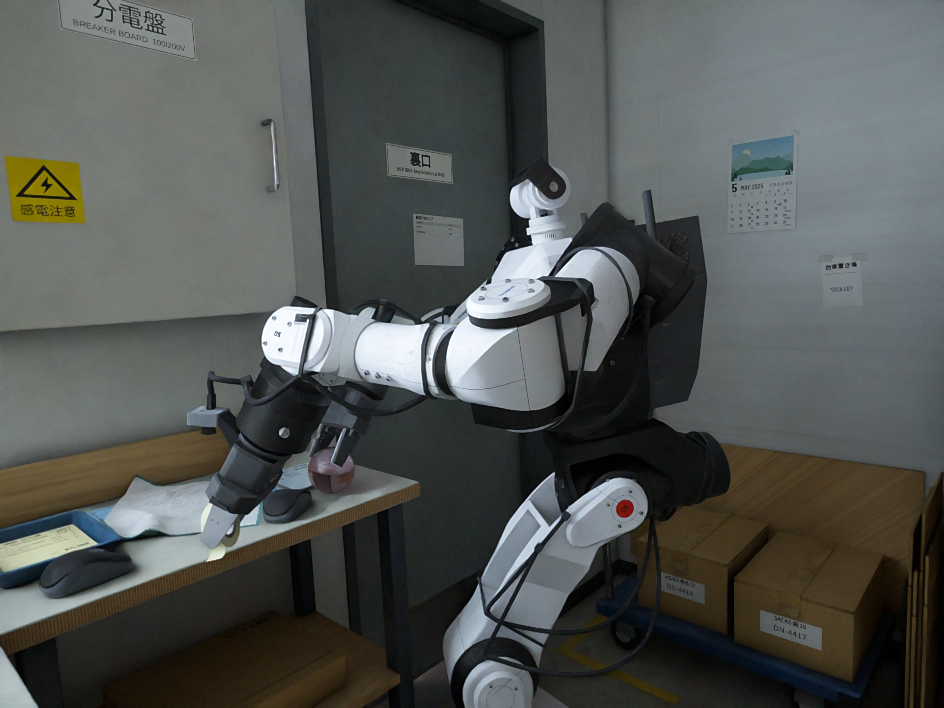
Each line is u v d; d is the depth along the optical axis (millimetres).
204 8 1056
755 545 1913
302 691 1023
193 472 1184
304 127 1367
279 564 1362
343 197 1610
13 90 865
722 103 2036
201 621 1237
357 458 1675
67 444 1053
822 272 1893
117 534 854
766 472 2062
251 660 1079
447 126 1880
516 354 542
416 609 1858
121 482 1091
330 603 1466
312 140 1384
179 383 1188
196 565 811
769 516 2071
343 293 1621
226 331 1253
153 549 859
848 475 1898
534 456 2179
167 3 1012
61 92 908
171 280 1033
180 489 1100
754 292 2034
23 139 876
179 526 934
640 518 975
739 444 2122
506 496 2161
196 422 711
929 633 1496
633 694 1775
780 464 2029
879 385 1826
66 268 920
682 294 743
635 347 916
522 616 998
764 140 1962
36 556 826
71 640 1069
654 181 2223
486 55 1999
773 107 1935
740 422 2111
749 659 1663
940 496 1672
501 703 952
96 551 776
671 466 1003
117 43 960
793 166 1914
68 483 1031
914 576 1452
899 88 1716
